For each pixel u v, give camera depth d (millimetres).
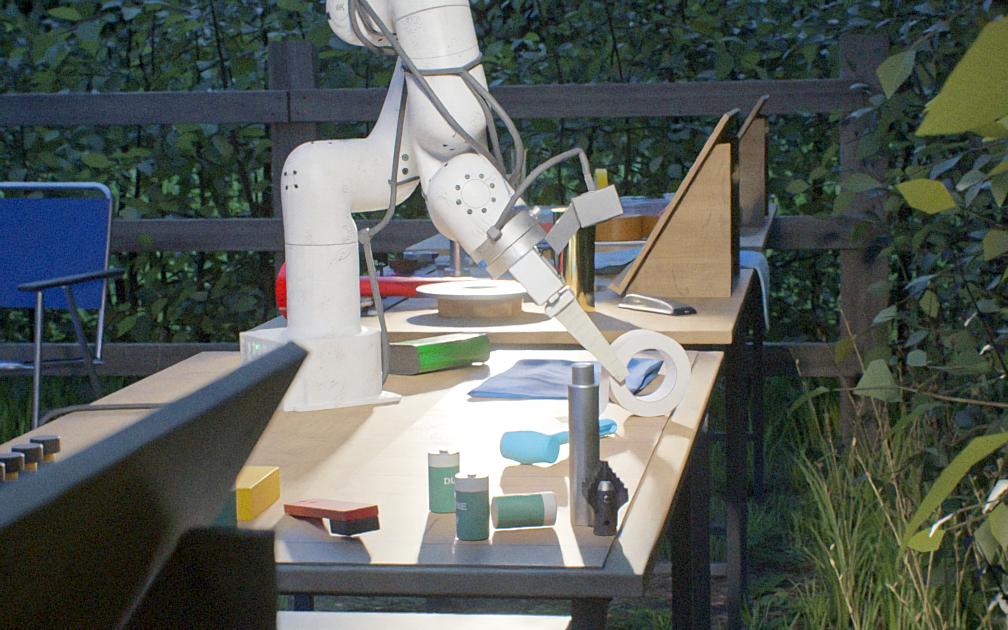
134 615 594
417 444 2076
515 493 1828
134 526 525
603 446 2045
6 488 414
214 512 635
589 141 7030
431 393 2416
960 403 4993
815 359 5703
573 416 1687
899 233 5121
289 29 6226
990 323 4826
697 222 3340
